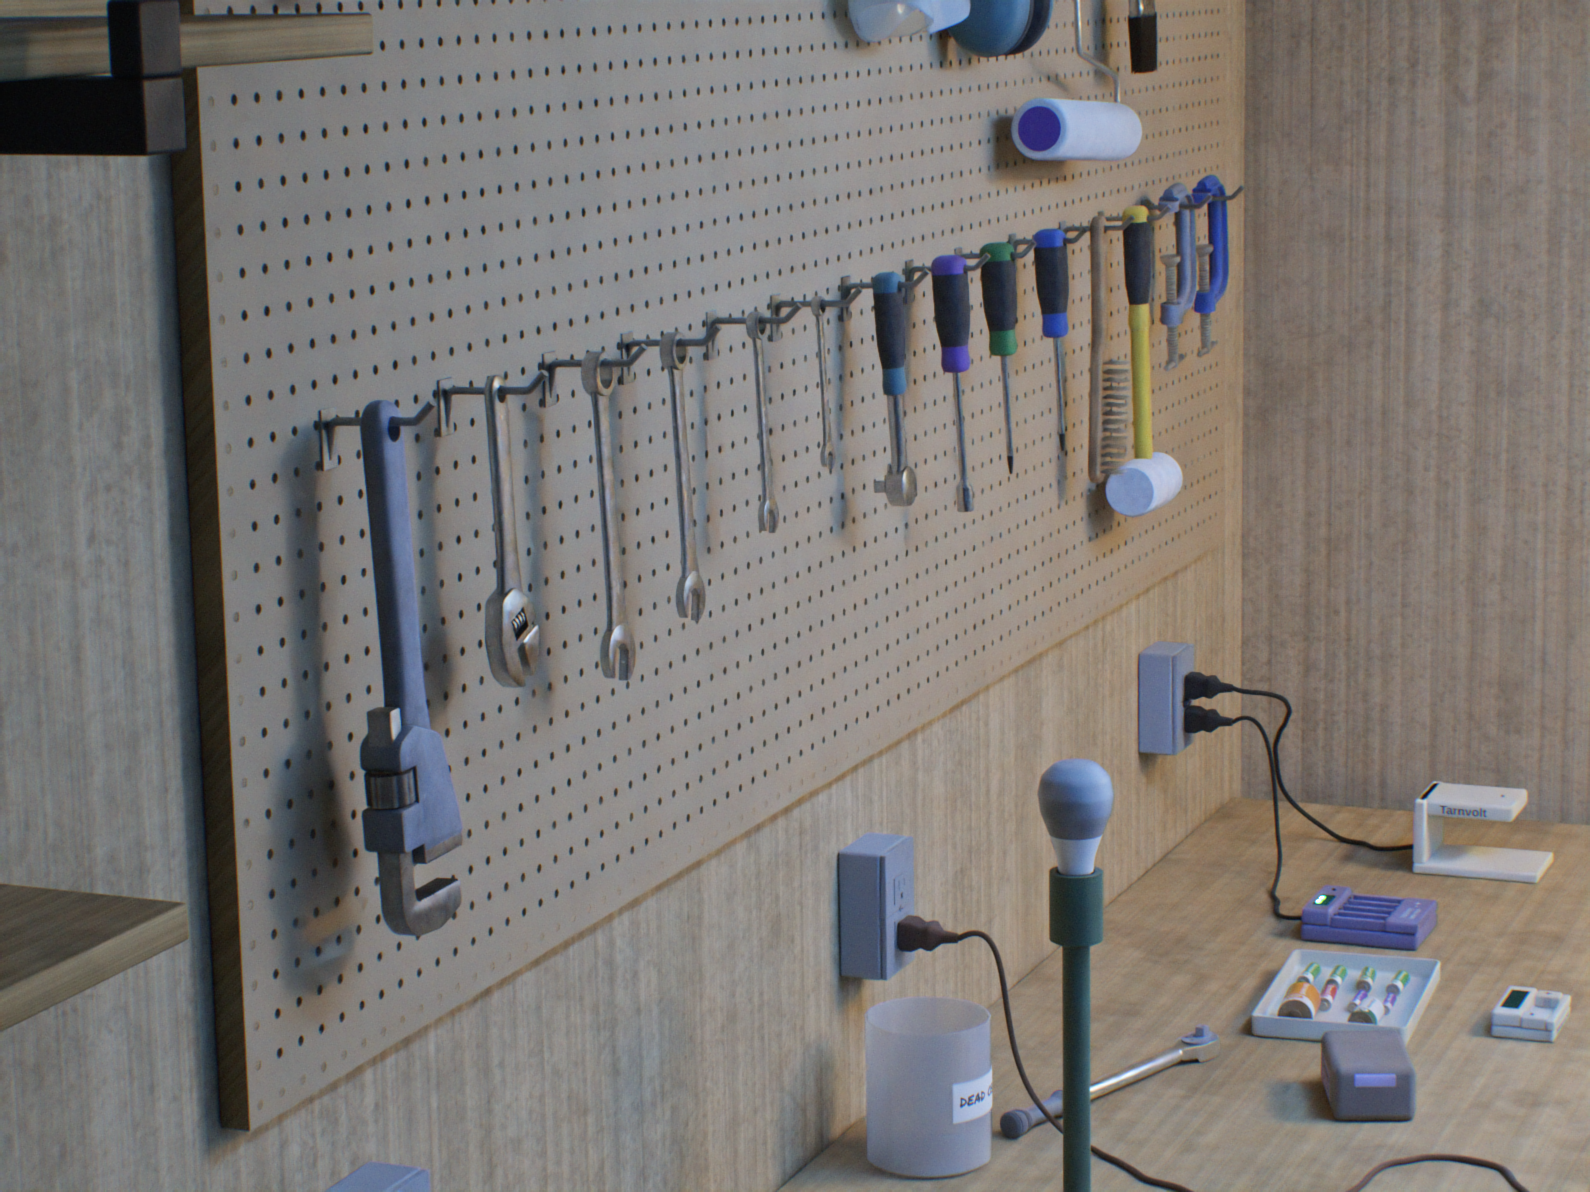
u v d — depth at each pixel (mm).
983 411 3259
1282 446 4192
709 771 2707
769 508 2665
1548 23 3982
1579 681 4105
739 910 2834
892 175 3005
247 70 2025
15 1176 1906
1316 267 4137
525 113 2356
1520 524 4098
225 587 2033
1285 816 4143
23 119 1348
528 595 2400
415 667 2142
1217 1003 3422
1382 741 4210
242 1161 2129
